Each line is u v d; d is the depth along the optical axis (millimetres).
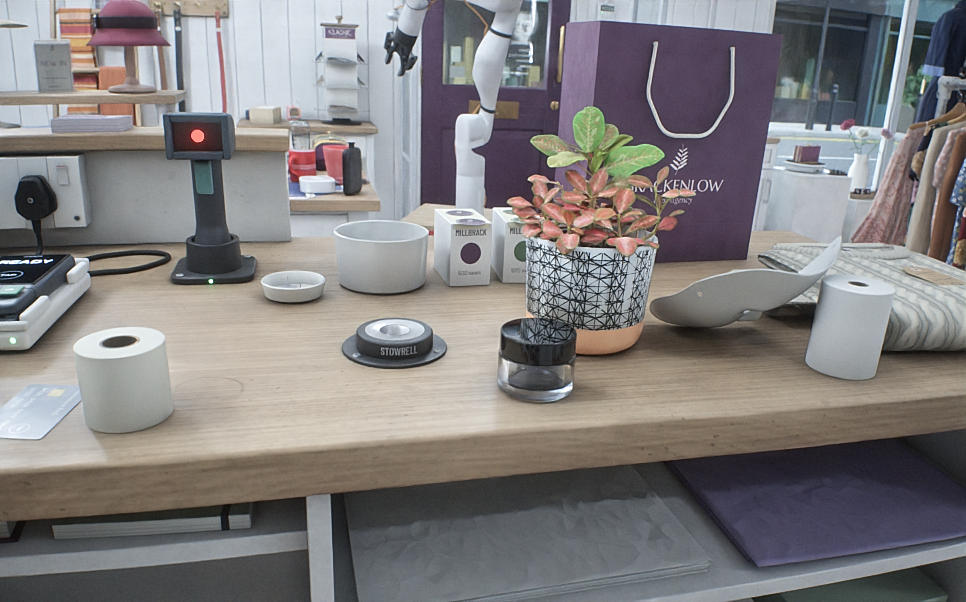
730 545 748
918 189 2504
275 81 3944
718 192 990
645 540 730
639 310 670
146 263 886
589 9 4222
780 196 4538
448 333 711
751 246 1121
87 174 922
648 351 692
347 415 542
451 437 522
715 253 1023
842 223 4492
